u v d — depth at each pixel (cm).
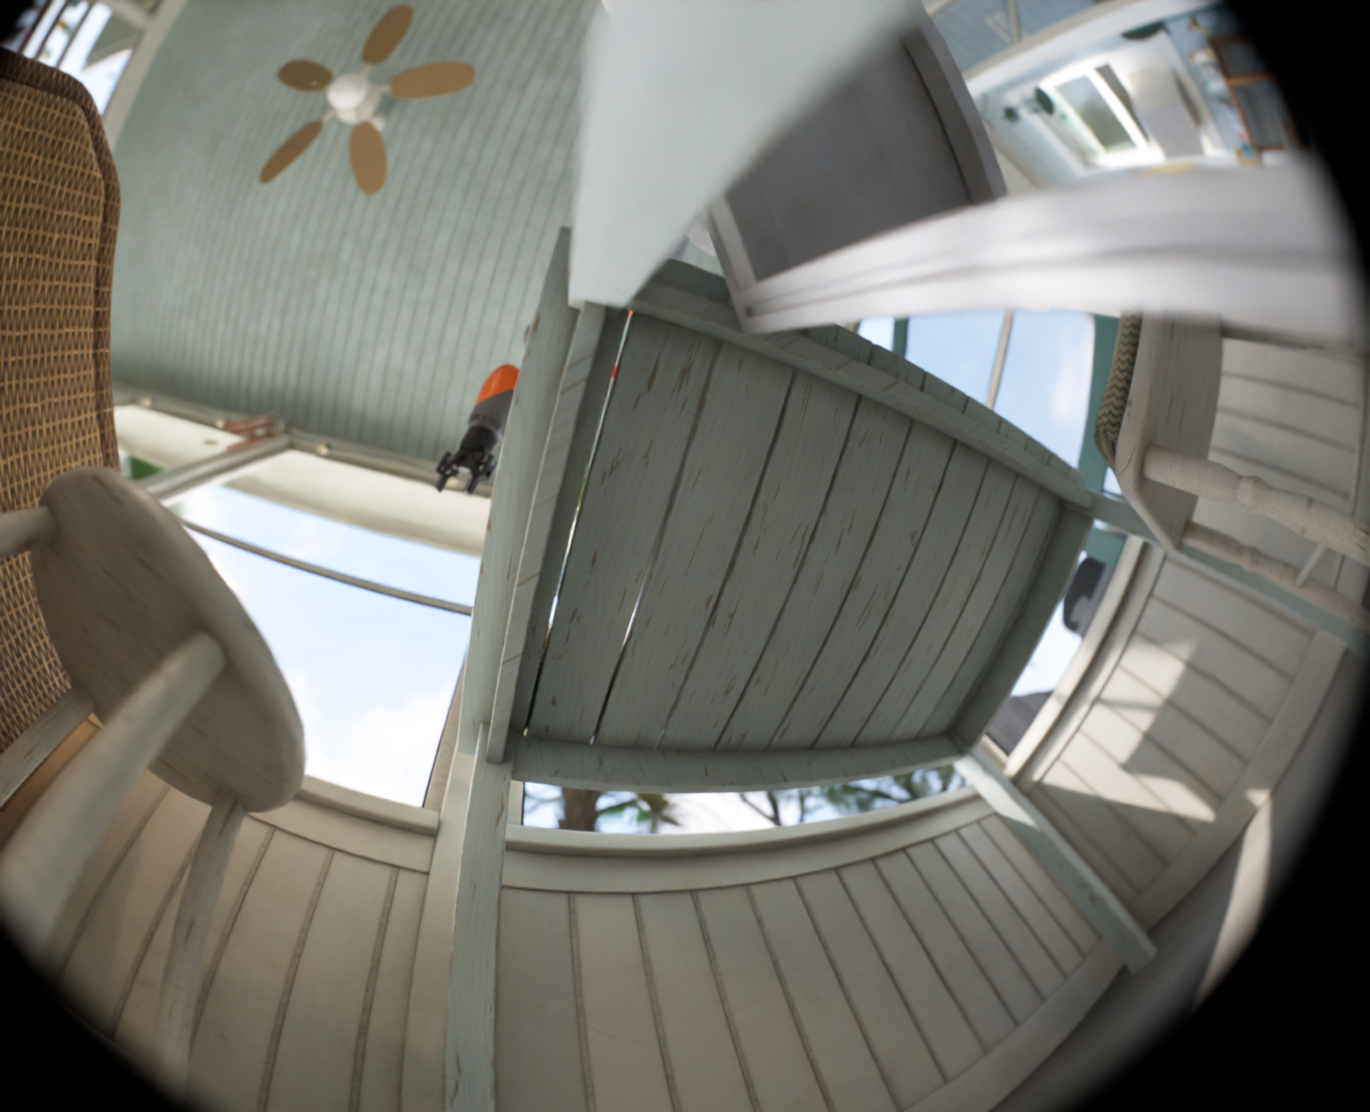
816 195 33.3
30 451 16.9
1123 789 41.4
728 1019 26.8
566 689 55.2
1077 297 8.5
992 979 24.3
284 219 162.4
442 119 162.5
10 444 14.0
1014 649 66.2
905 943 35.8
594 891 43.8
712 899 45.6
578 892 43.5
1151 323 21.8
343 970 22.3
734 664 57.8
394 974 24.6
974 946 31.7
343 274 178.0
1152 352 21.9
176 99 112.9
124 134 106.1
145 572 15.8
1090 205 6.5
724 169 9.3
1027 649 63.1
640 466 48.3
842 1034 22.8
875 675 63.6
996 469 56.3
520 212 183.8
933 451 53.4
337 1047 13.0
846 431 50.6
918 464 53.5
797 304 27.9
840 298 21.9
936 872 49.1
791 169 32.3
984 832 57.4
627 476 48.4
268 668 20.0
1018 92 141.4
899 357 49.0
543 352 43.6
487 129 168.2
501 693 45.7
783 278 26.8
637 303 38.2
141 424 172.6
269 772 20.5
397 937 29.4
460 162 171.7
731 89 6.0
